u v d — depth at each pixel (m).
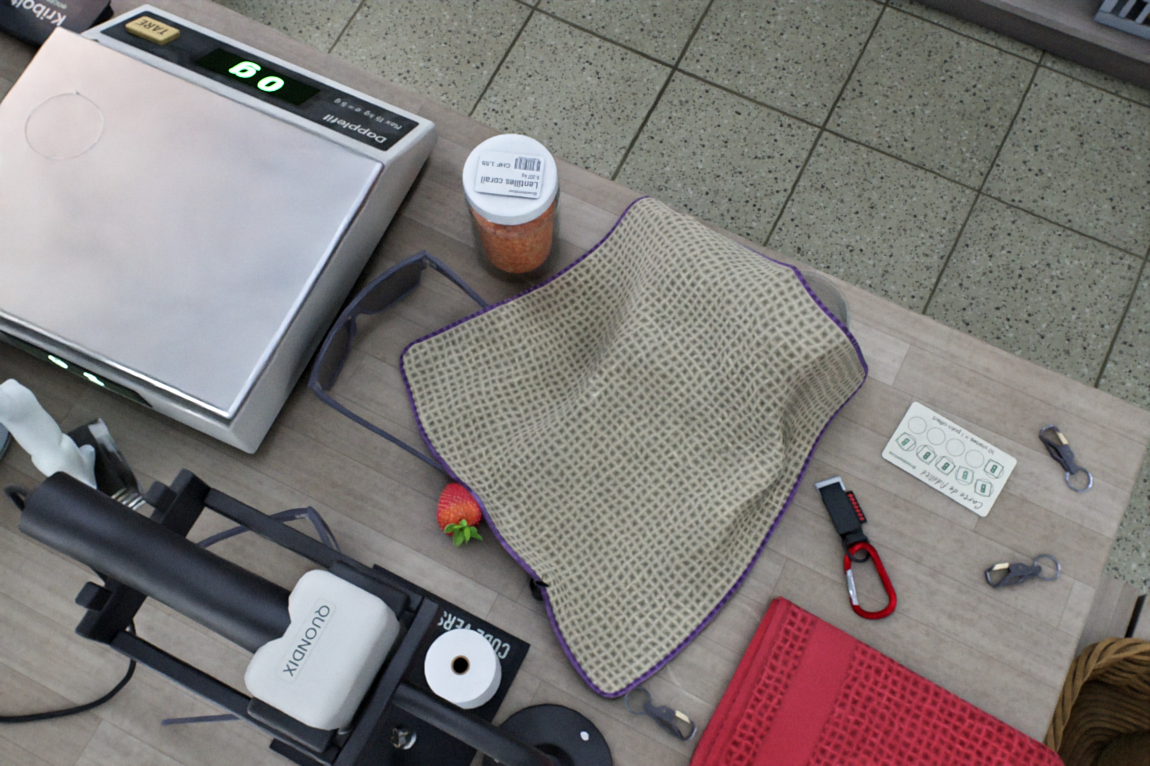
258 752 0.818
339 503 0.880
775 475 0.840
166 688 0.834
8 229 0.853
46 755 0.819
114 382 0.845
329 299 0.891
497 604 0.852
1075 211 1.994
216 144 0.876
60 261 0.843
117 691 0.825
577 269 0.943
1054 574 0.856
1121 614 1.162
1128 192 2.005
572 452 0.865
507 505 0.874
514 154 0.852
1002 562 0.859
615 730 0.820
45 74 0.899
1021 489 0.879
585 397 0.865
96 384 0.916
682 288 0.858
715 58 2.111
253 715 0.553
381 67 2.112
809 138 2.051
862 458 0.888
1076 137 2.044
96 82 0.896
